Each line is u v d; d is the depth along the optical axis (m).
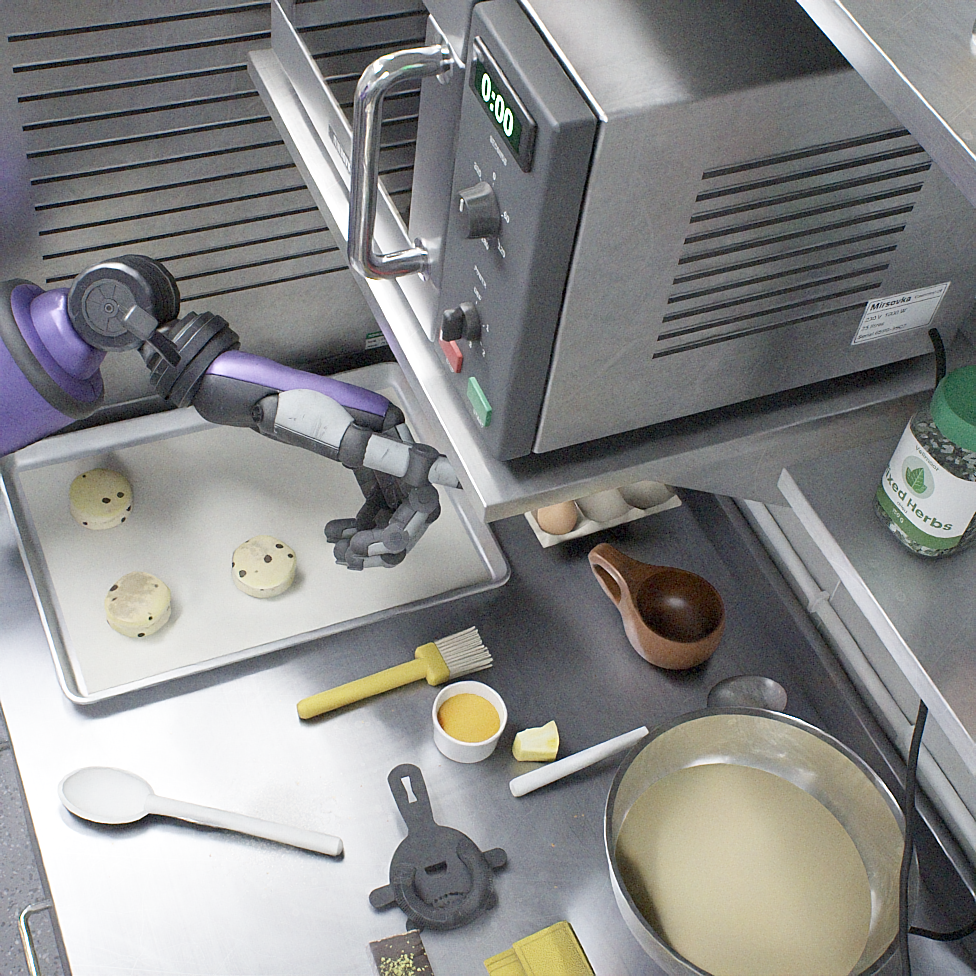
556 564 1.681
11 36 1.358
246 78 1.481
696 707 1.587
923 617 1.129
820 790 1.485
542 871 1.458
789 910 1.417
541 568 1.676
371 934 1.404
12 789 2.443
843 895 1.432
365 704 1.548
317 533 1.670
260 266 1.663
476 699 1.536
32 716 1.504
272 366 1.436
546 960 1.388
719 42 0.967
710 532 1.717
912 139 1.039
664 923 1.396
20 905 2.331
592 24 0.965
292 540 1.661
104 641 1.560
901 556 1.162
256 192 1.585
